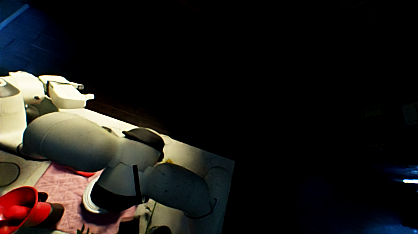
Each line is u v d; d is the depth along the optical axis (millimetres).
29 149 326
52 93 520
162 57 2070
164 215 787
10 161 651
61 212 626
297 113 2513
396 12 1389
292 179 2219
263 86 2092
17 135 410
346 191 2533
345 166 2154
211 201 523
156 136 413
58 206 626
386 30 1677
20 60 1498
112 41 1889
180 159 900
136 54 1945
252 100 2408
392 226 2671
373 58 1728
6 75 1425
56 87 548
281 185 2123
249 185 1953
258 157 2128
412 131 1257
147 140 392
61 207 636
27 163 667
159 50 2029
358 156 1756
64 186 686
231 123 2135
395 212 2815
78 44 1736
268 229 1866
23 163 663
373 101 1590
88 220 680
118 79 1771
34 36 1604
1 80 397
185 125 1894
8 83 397
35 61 1539
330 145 1827
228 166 993
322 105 1957
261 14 1625
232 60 2163
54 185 676
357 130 1625
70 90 564
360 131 1596
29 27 1613
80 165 300
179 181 376
